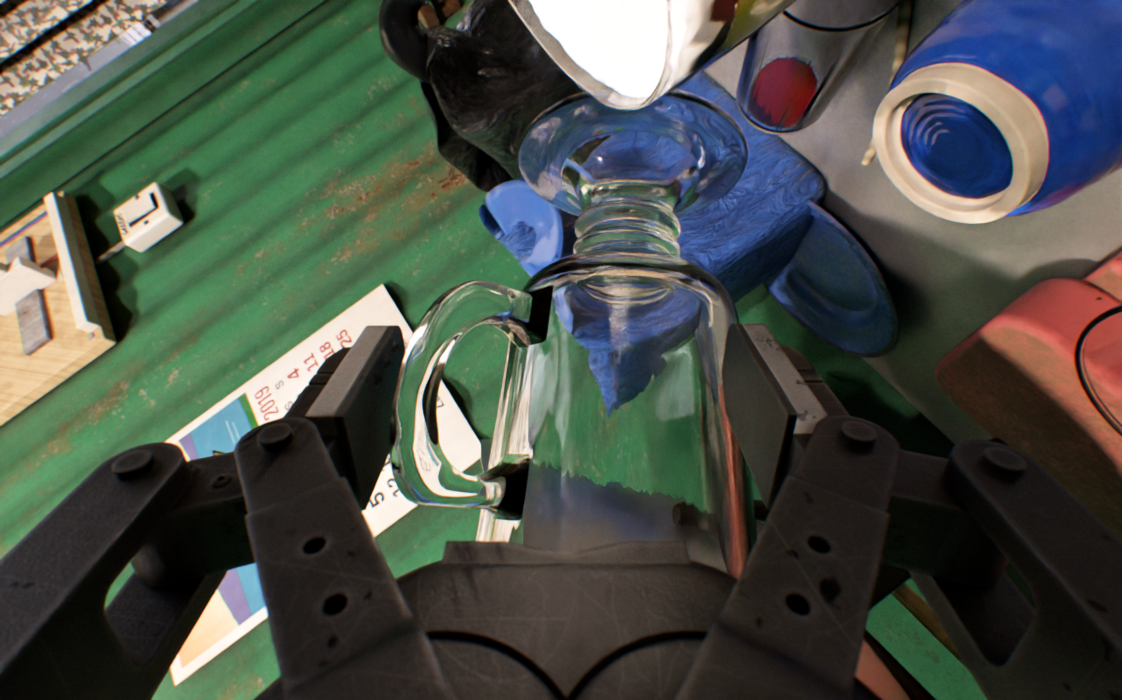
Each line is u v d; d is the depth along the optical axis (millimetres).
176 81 840
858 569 59
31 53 749
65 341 692
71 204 802
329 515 67
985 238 284
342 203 709
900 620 421
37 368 686
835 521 65
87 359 688
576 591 64
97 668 67
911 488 84
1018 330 235
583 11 114
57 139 812
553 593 64
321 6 878
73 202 810
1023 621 80
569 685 55
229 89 844
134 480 80
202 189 773
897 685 190
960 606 82
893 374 450
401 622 54
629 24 101
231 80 866
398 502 535
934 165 178
